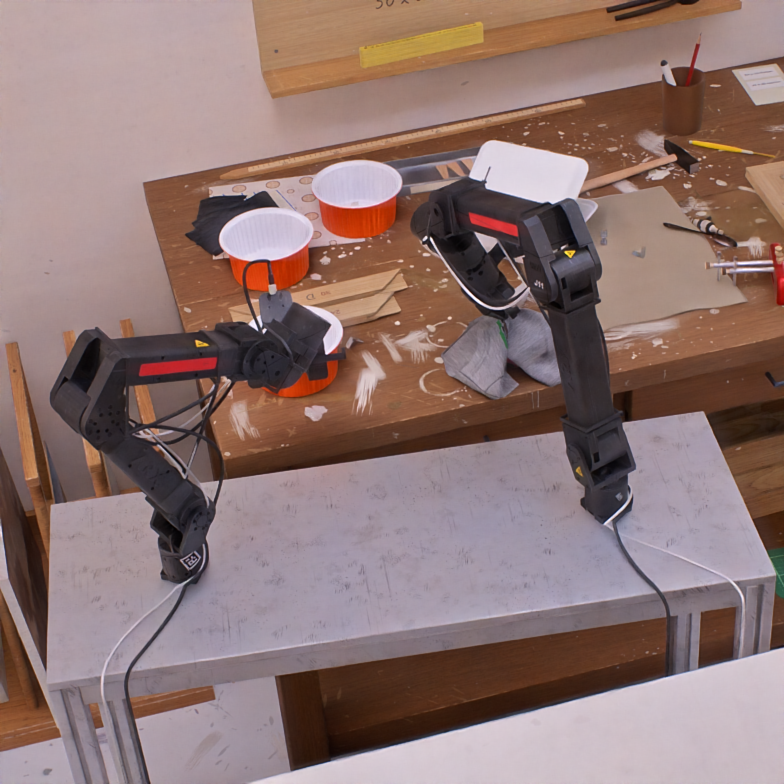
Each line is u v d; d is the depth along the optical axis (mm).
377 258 3028
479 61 3323
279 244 3064
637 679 3276
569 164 2937
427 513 2532
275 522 2541
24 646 3203
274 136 3307
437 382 2745
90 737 2401
